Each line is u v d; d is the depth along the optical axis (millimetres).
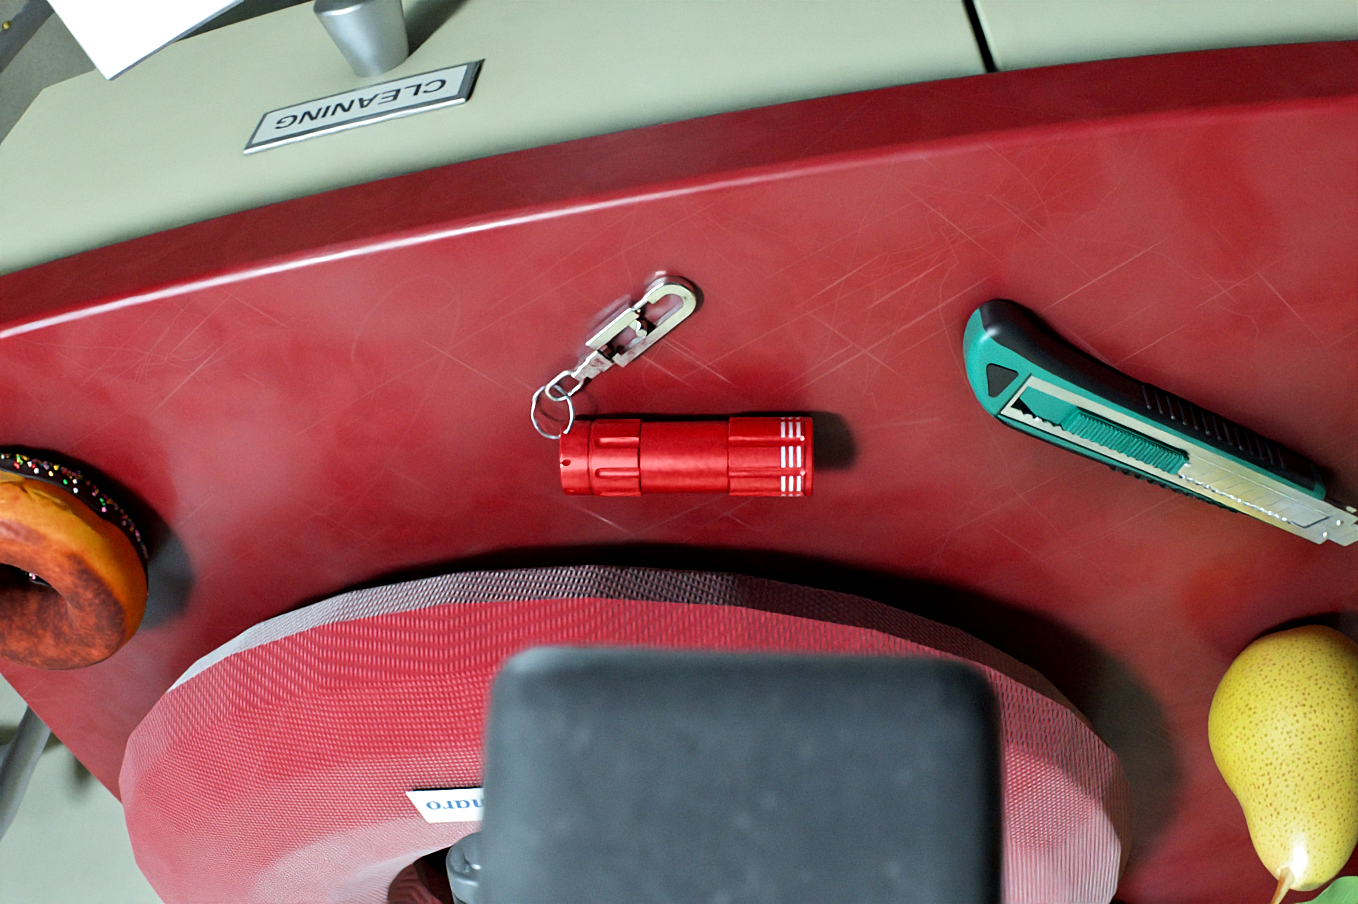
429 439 376
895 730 58
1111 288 327
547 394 356
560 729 58
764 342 346
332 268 333
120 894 874
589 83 403
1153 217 311
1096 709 459
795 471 350
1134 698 454
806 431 351
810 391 357
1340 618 419
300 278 336
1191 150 296
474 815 385
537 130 389
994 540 396
